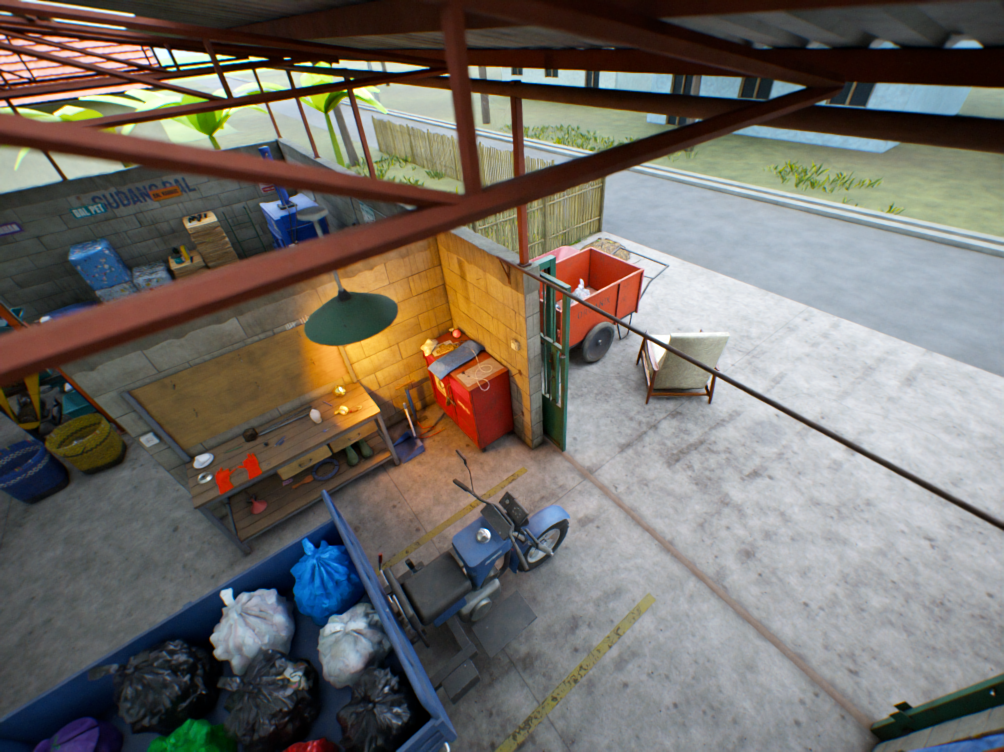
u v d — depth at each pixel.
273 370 3.500
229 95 2.064
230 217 7.437
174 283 0.507
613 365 5.181
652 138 0.874
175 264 6.851
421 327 4.250
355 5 1.470
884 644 2.814
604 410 4.618
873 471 3.809
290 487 3.892
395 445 4.443
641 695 2.700
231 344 3.217
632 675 2.783
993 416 4.181
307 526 3.793
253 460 3.387
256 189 7.469
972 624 2.865
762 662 2.787
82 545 3.809
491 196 0.693
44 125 0.377
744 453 4.057
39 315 6.553
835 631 2.890
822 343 5.216
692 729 2.557
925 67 1.222
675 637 2.931
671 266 6.988
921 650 2.775
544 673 2.826
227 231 7.512
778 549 3.340
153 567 3.600
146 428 3.141
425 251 3.846
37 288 6.392
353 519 3.814
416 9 1.207
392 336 4.087
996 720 1.723
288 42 2.094
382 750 1.855
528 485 3.956
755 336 5.416
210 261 6.974
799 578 3.165
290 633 2.370
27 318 6.487
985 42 1.081
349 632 2.128
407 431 4.441
